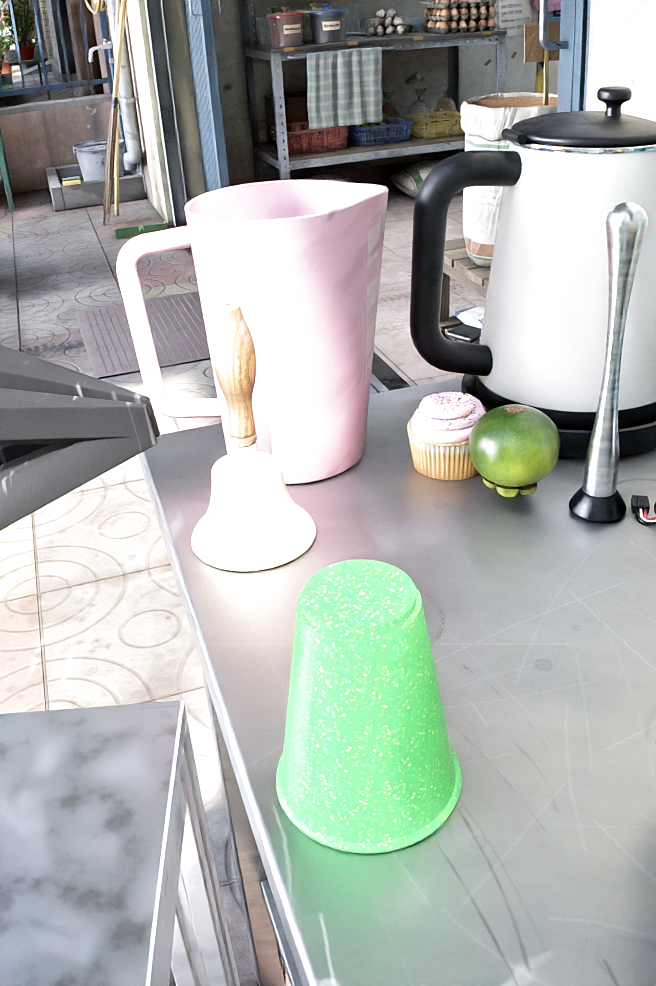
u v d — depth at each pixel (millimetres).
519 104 2525
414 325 665
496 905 355
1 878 467
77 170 5353
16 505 208
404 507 618
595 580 534
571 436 653
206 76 3891
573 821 387
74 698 1562
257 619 521
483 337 702
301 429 630
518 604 519
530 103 2520
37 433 203
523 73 4943
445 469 642
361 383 650
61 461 209
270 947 1031
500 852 376
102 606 1788
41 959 425
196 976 674
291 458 642
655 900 351
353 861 377
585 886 359
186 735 578
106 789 517
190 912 627
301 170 4829
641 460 655
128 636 1701
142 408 212
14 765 537
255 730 445
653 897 352
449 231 4072
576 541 570
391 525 600
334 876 371
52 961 424
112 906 450
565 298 625
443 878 367
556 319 633
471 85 4890
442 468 641
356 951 341
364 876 370
